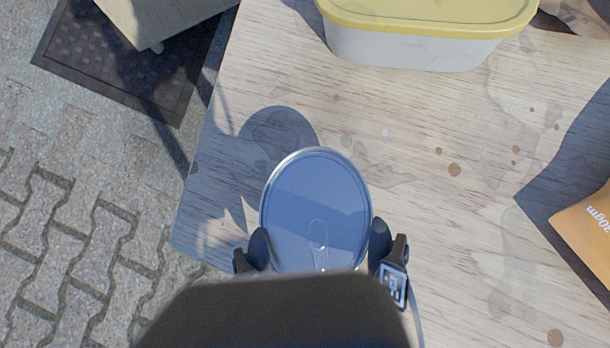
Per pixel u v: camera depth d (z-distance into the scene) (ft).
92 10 4.256
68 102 4.046
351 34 0.943
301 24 1.130
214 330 0.176
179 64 4.022
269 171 1.043
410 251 0.965
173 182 3.745
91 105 4.012
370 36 0.931
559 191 0.962
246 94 1.098
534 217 0.955
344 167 0.838
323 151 0.851
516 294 0.921
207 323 0.183
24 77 4.160
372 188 1.008
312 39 1.116
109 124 3.945
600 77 1.015
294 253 0.808
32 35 4.267
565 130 0.993
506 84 1.034
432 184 0.996
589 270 0.918
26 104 4.086
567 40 1.045
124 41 4.147
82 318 3.542
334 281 0.214
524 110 1.014
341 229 0.809
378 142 1.033
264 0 1.159
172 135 3.853
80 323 3.534
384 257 0.704
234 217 1.025
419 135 1.026
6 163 3.962
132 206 3.726
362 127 1.046
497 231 0.956
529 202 0.963
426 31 0.851
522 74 1.036
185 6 3.519
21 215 3.826
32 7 4.345
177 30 3.747
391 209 0.992
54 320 3.571
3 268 3.714
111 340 3.476
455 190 0.987
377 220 0.783
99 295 3.582
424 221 0.978
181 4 3.478
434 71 1.054
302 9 1.140
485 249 0.949
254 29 1.141
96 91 4.034
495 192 0.976
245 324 0.178
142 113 3.933
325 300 0.193
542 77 1.029
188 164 3.771
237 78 1.111
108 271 3.622
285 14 1.142
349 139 1.042
